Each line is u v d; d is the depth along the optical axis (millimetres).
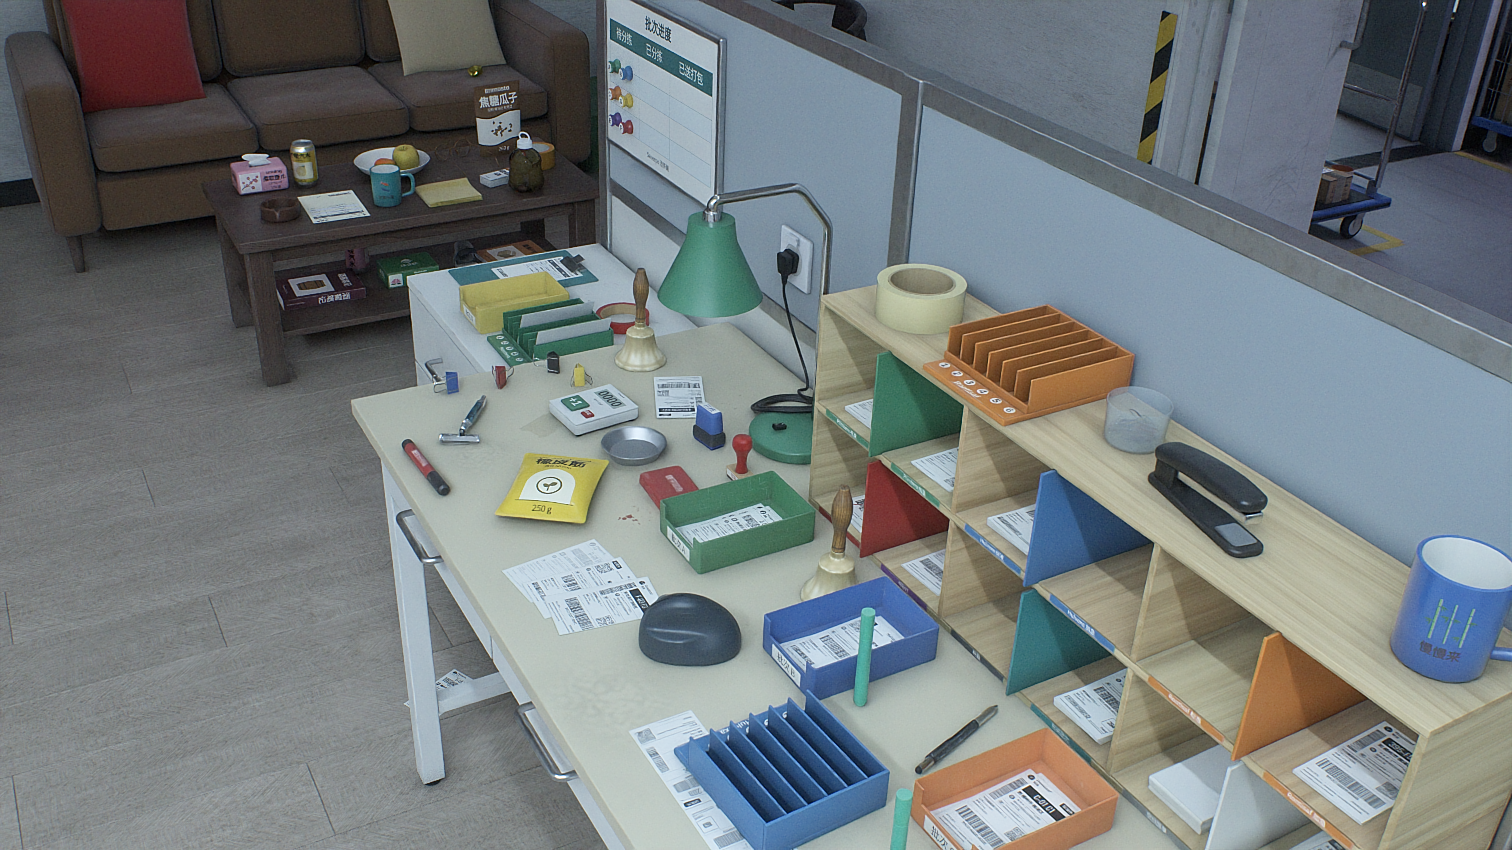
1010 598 1698
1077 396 1503
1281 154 3855
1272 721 1251
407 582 2224
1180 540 1290
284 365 3697
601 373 2198
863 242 1972
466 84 4687
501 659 1739
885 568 1749
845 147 1959
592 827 2378
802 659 1590
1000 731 1505
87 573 2952
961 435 1540
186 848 2300
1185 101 3594
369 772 2472
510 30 4961
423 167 3919
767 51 2089
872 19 4671
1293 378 1347
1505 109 5711
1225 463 1306
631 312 2529
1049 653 1547
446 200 3749
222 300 4162
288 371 3782
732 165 2266
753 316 2324
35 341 3886
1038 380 1460
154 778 2437
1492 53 5698
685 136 2366
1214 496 1292
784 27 2028
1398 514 1273
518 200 3801
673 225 2515
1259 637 1404
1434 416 1217
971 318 1699
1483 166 5740
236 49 4633
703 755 1391
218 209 3671
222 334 3964
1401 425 1249
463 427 1994
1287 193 3956
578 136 4868
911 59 4529
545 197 3835
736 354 2273
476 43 4862
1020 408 1479
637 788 1411
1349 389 1291
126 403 3597
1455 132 5847
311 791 2426
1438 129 5896
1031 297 1671
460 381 2158
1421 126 5960
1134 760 1449
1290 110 3791
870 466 1700
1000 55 4137
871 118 1886
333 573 2986
